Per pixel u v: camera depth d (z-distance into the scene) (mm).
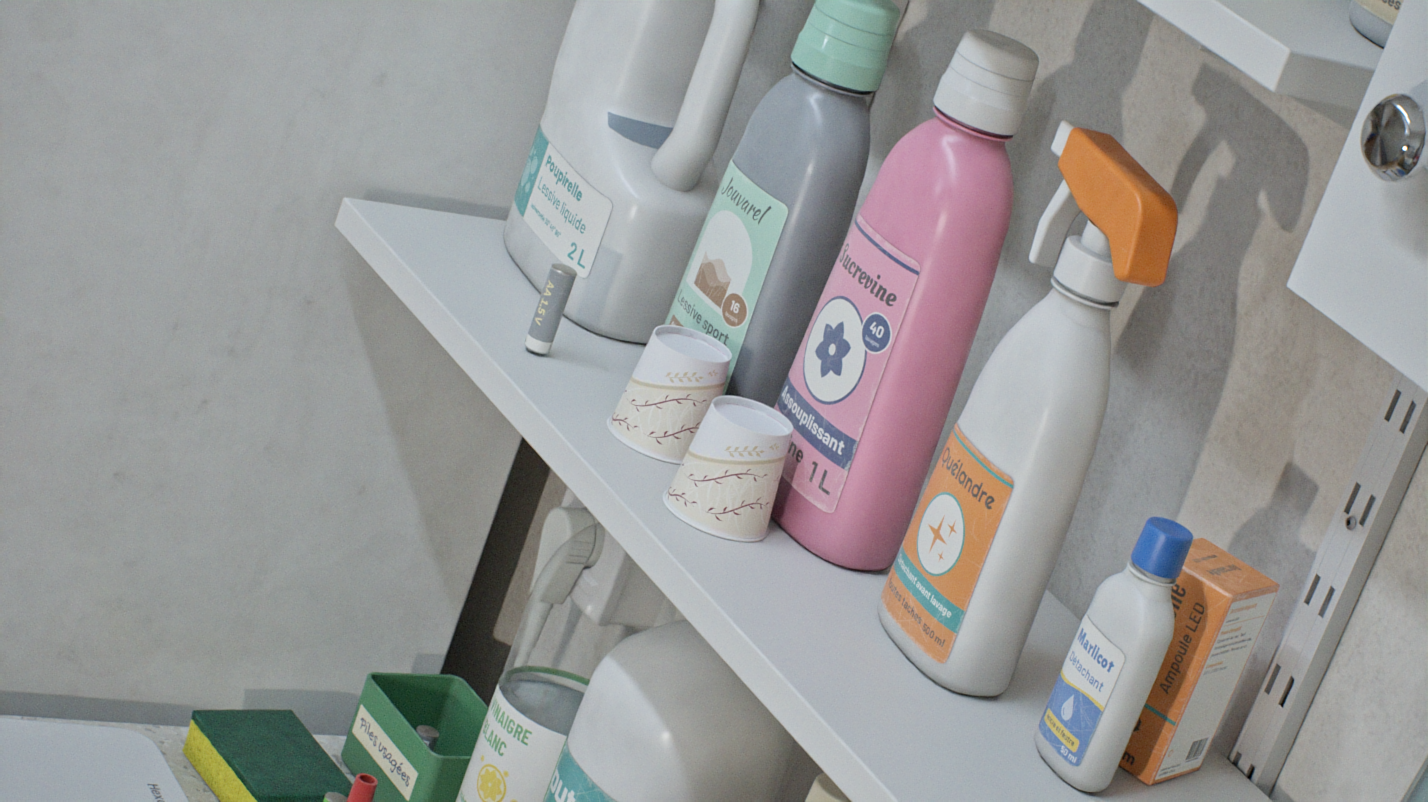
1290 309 1713
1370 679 1640
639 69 1943
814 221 1813
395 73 2024
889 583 1694
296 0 1970
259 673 2178
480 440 2175
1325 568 1654
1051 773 1607
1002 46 1697
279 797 2031
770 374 1839
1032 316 1630
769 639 1640
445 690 2190
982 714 1643
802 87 1814
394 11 2004
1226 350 1750
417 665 2234
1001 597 1636
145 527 2087
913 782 1547
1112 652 1578
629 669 1847
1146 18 1827
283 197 2027
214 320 2043
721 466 1728
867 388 1725
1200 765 1664
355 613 2192
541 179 1987
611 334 1944
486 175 2086
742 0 1890
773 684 1611
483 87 2057
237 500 2110
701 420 1806
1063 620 1790
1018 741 1628
